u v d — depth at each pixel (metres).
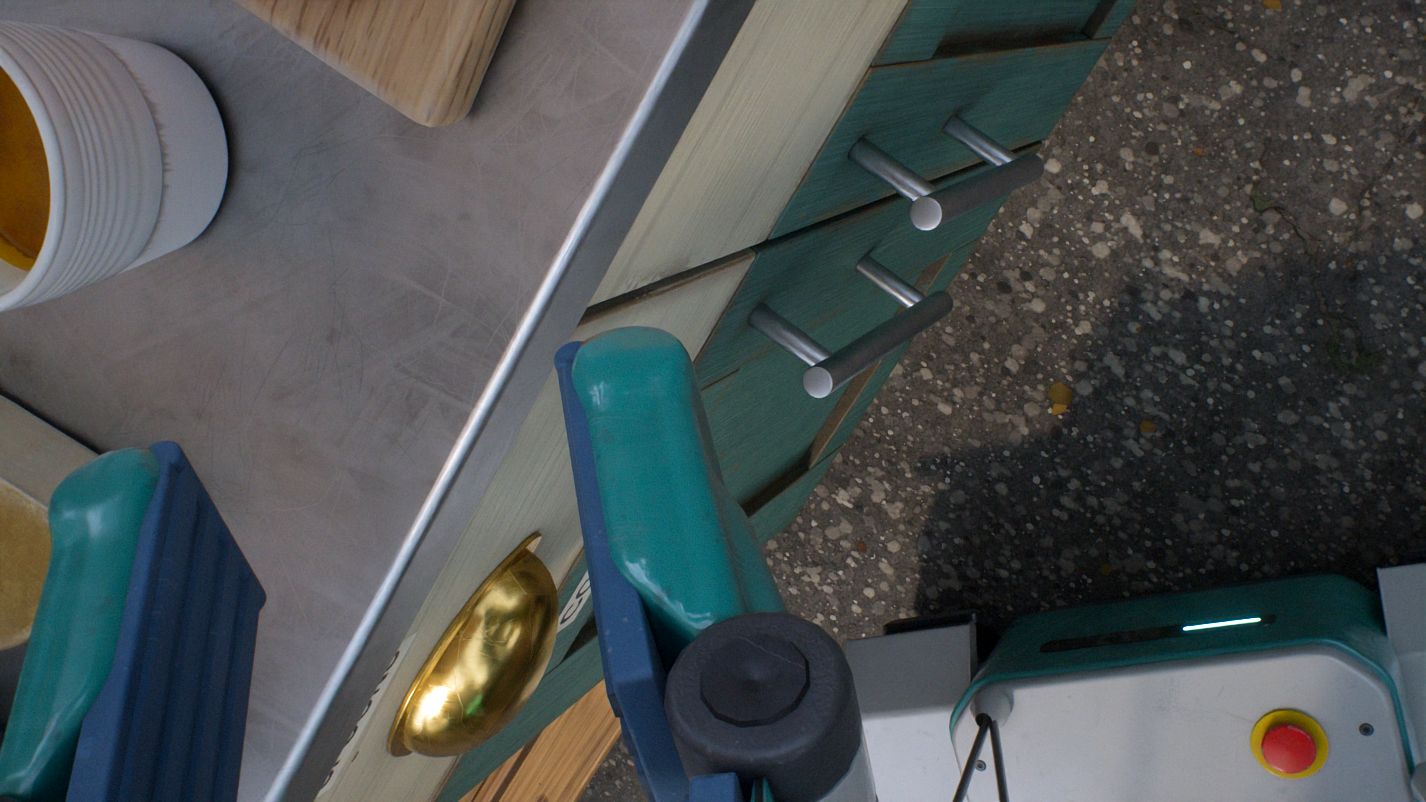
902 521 1.339
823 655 0.124
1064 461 1.271
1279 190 1.162
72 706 0.135
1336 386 1.177
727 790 0.117
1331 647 1.013
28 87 0.327
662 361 0.153
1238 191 1.173
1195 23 1.159
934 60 0.591
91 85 0.343
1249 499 1.220
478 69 0.346
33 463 0.411
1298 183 1.155
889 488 1.337
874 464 1.337
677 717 0.122
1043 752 1.095
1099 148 1.206
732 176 0.466
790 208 0.547
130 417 0.420
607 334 0.157
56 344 0.424
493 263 0.365
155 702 0.139
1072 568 1.289
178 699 0.144
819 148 0.529
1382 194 1.135
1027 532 1.297
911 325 0.663
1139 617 1.146
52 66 0.336
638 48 0.339
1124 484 1.256
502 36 0.351
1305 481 1.201
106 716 0.134
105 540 0.149
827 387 0.574
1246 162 1.166
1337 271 1.158
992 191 0.607
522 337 0.367
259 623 0.418
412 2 0.337
